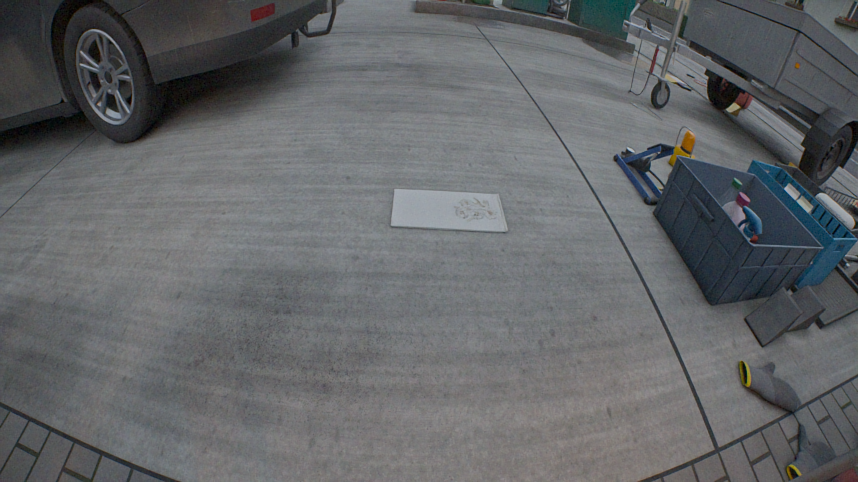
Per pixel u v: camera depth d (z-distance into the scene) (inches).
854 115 52.07
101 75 40.22
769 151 78.82
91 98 41.78
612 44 145.17
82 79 39.09
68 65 36.23
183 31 39.24
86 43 36.27
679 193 34.45
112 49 40.01
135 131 46.50
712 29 71.33
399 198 37.80
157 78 42.19
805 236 26.98
